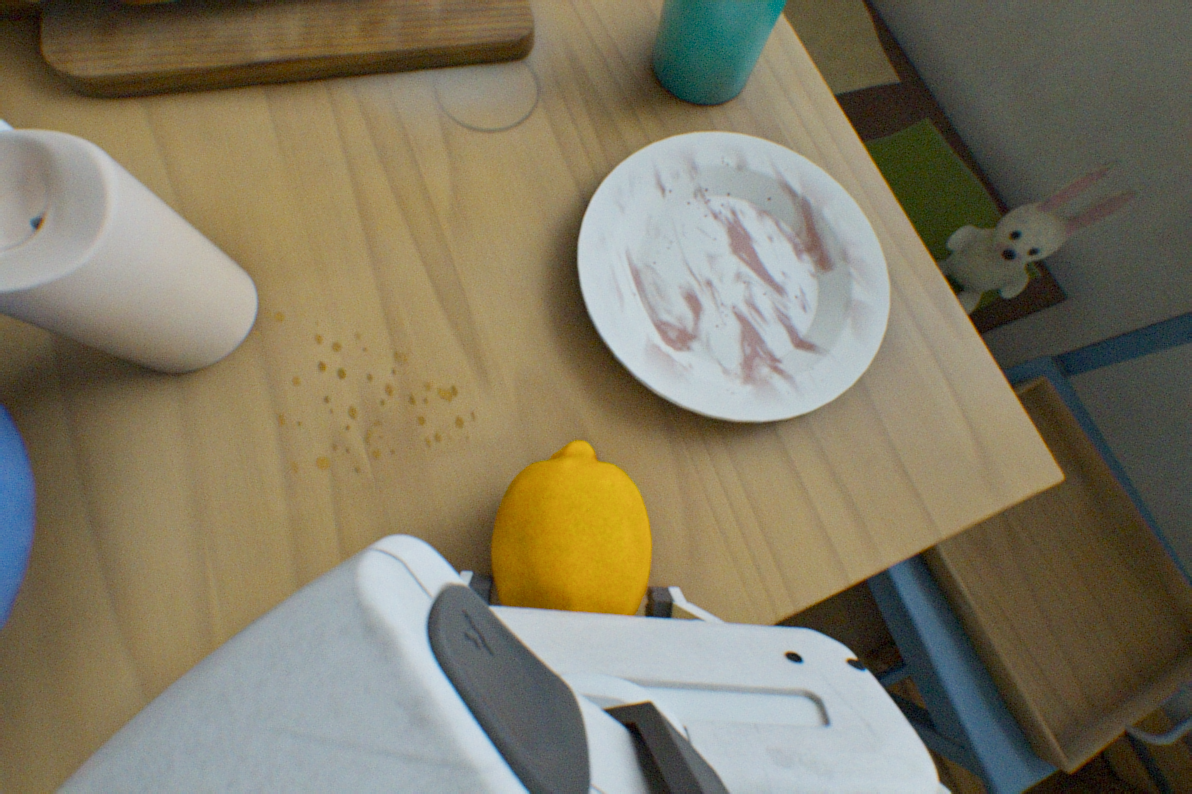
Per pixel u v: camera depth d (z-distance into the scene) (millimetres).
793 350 309
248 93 325
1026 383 630
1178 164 584
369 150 323
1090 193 670
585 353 300
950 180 751
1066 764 508
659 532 276
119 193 193
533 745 63
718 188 335
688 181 329
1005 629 569
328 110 328
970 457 308
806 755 122
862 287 312
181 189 302
